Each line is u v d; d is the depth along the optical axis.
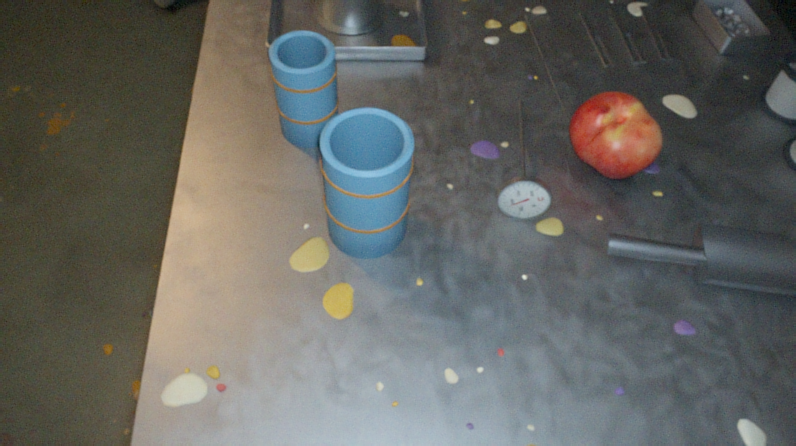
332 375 0.545
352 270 0.608
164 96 1.934
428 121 0.732
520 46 0.819
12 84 1.938
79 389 1.387
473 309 0.589
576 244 0.638
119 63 2.012
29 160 1.762
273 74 0.635
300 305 0.584
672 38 0.843
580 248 0.636
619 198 0.676
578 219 0.657
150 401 0.525
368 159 0.607
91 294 1.526
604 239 0.624
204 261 0.607
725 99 0.777
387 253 0.620
